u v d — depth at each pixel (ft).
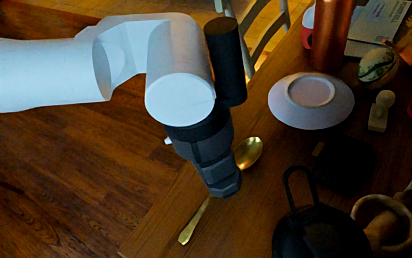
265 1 3.315
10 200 5.122
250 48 6.856
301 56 2.356
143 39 1.015
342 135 1.711
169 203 1.685
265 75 2.276
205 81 0.813
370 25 2.409
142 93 6.452
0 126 6.550
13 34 9.675
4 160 5.809
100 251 4.228
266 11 7.873
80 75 0.856
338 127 1.835
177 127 1.045
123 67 1.049
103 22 0.952
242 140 1.896
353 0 1.802
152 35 0.970
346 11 1.828
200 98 0.852
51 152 5.730
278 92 1.882
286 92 1.828
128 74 1.085
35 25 9.859
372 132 1.769
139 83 6.712
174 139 1.126
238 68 0.978
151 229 1.599
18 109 0.920
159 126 5.690
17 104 0.889
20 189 5.134
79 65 0.848
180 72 0.781
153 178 4.911
